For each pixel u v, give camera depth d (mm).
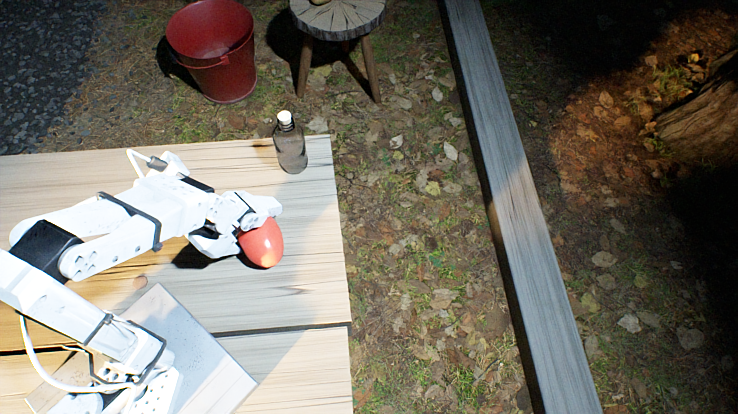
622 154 1601
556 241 1439
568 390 1148
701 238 1450
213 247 477
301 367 507
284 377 502
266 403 490
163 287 533
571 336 1212
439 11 1947
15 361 507
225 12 1625
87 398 407
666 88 1731
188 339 505
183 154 642
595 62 1812
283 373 504
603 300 1350
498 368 1255
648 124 1627
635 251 1427
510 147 1503
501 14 1941
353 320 1313
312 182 622
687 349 1284
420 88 1737
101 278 554
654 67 1804
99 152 642
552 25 1912
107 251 306
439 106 1698
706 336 1302
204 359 495
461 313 1327
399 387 1229
